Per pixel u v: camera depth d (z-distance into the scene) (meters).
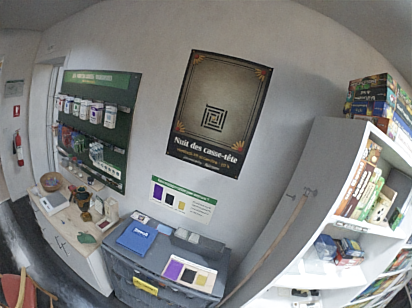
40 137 1.693
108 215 1.017
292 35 0.573
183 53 0.736
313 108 0.648
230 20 0.628
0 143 0.947
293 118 0.690
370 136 0.323
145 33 0.746
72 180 1.262
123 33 0.774
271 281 0.474
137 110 0.882
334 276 0.491
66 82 0.977
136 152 0.956
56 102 0.959
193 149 0.856
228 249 0.948
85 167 1.078
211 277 0.707
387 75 0.220
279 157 0.755
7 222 0.908
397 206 0.369
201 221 0.960
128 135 0.922
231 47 0.673
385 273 0.329
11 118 1.075
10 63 0.711
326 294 0.652
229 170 0.836
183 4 0.648
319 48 0.550
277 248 0.580
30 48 0.928
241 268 0.889
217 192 0.886
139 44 0.773
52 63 1.361
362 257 0.523
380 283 0.344
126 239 0.778
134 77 0.818
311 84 0.620
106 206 0.995
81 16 0.800
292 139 0.716
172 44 0.734
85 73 0.895
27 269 0.675
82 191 0.930
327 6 0.384
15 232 0.916
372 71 0.465
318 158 0.526
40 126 1.640
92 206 1.125
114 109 0.820
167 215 1.022
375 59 0.428
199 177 0.890
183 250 0.861
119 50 0.811
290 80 0.646
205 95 0.768
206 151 0.841
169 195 0.968
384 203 0.318
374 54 0.420
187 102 0.799
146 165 0.960
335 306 0.482
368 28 0.308
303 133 0.693
